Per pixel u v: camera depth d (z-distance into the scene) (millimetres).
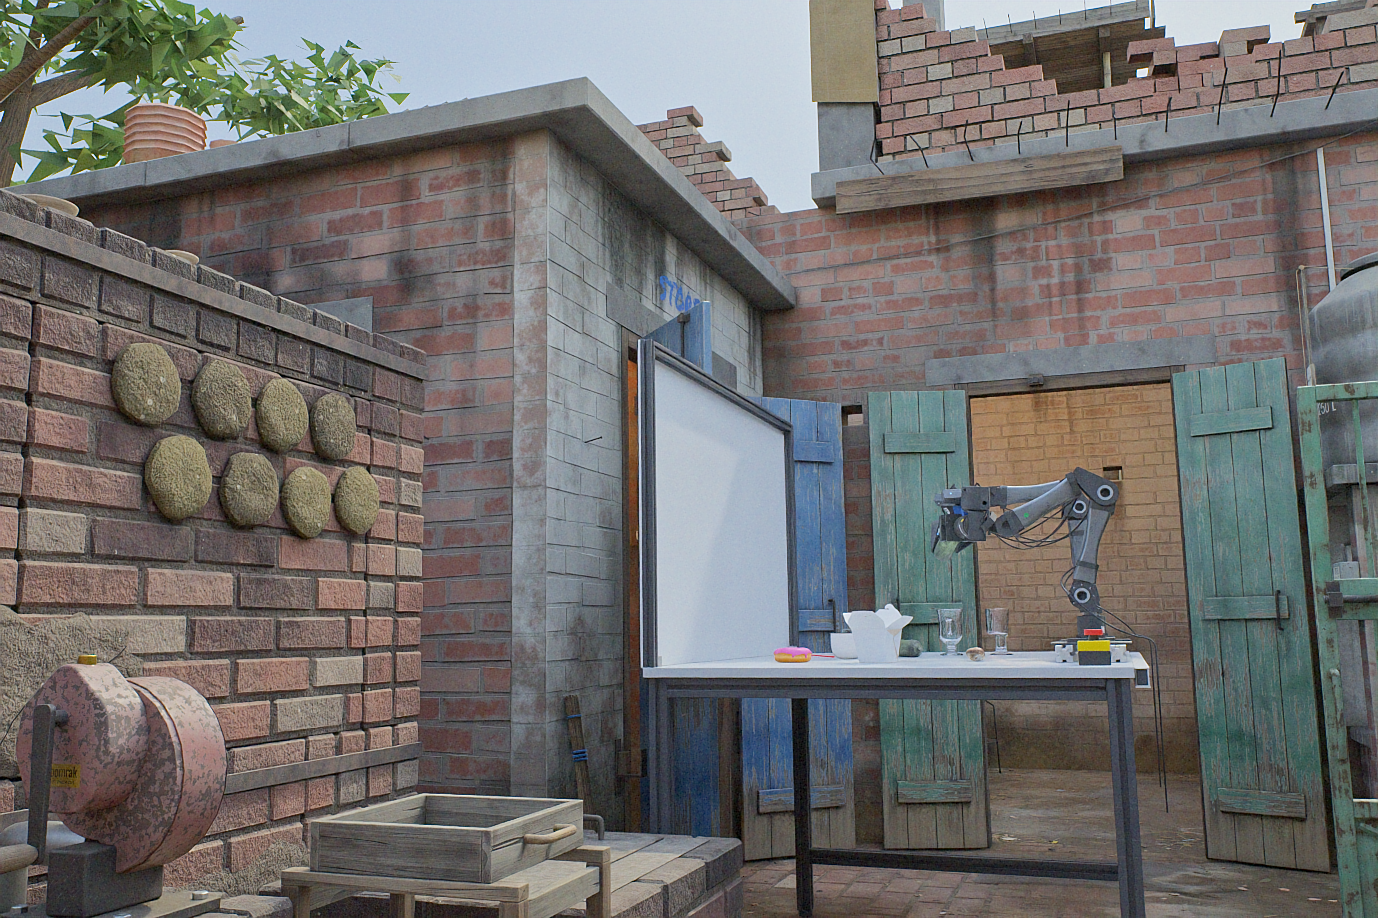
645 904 2105
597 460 3873
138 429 2098
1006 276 5448
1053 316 5351
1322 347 4449
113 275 2073
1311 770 4581
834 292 5727
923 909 4071
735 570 3616
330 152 3845
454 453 3639
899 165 5571
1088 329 5289
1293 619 4675
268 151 3932
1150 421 7922
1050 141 5336
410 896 2055
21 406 1873
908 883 4478
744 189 9192
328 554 2584
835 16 5880
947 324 5516
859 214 5738
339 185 3933
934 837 5100
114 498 2037
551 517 3529
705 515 3382
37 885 1849
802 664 2935
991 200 5514
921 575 5262
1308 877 4476
